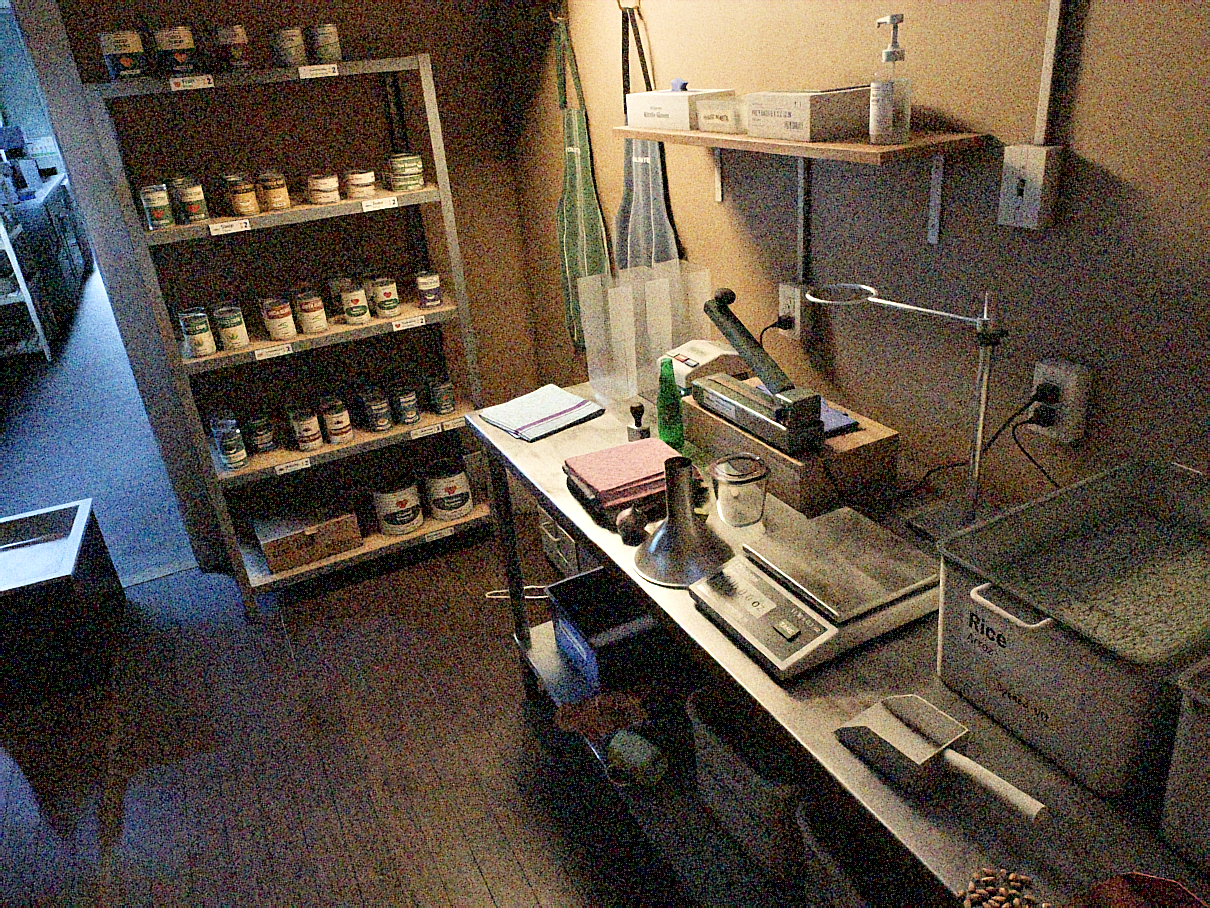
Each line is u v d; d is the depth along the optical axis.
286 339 2.668
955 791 0.972
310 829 2.079
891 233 1.635
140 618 2.957
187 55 2.311
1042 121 1.289
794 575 1.257
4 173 7.225
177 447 3.018
